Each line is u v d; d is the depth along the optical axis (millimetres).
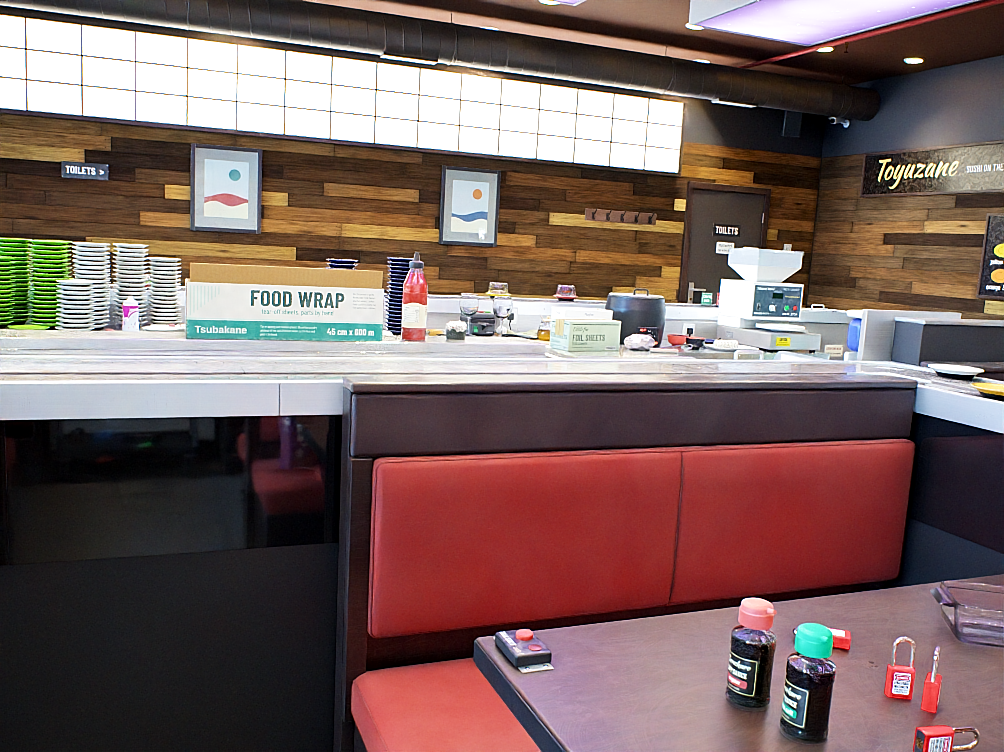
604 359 2554
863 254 8063
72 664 1800
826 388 2243
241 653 1927
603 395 2009
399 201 7118
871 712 1253
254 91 6535
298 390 1860
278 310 2228
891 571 2389
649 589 2097
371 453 1829
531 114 7352
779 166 8400
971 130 6990
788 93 7496
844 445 2267
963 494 2254
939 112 7273
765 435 2195
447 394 1873
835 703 1273
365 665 1890
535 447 1966
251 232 6710
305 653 1980
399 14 6594
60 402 1695
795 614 1590
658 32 6691
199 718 1915
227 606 1899
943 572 2314
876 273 7919
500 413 1921
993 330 2963
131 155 6352
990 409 2157
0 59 5913
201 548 1857
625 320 4825
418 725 1683
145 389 1748
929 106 7366
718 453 2119
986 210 6877
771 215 8448
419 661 1969
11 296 3961
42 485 1725
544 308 5102
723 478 2124
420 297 2384
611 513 2021
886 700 1290
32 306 3868
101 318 3931
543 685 1280
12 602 1740
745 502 2160
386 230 7113
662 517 2076
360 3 6344
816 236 8630
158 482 1804
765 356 4932
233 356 2184
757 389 2166
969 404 2213
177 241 6554
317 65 6668
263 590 1922
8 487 1703
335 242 6981
